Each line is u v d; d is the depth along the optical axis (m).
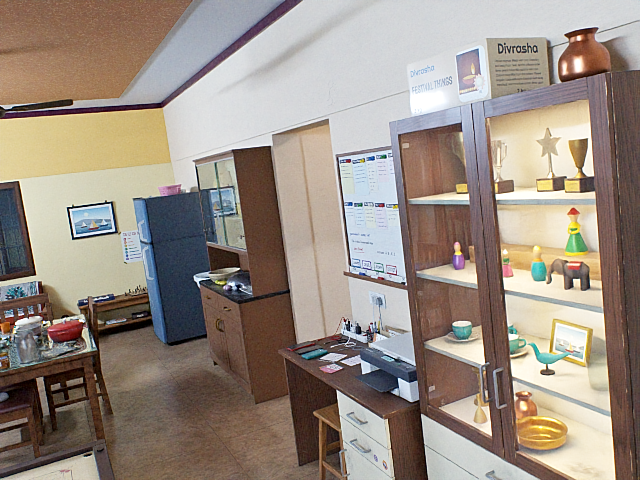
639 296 1.531
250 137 4.943
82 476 2.486
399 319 3.271
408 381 2.505
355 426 2.724
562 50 2.012
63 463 2.631
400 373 2.555
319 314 4.802
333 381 2.887
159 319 6.616
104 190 7.599
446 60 2.048
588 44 1.662
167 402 4.934
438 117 2.043
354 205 3.498
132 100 7.311
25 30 3.753
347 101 3.372
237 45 4.791
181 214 6.607
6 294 6.979
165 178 7.931
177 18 3.913
